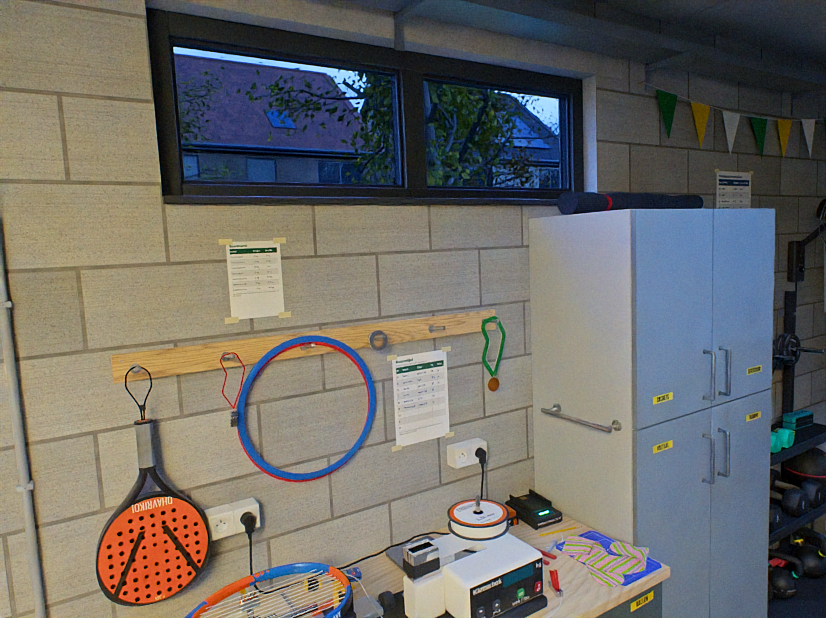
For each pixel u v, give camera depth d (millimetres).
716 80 2654
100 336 1395
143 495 1421
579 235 1899
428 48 1854
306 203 1630
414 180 1909
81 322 1372
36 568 1336
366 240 1757
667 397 1850
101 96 1363
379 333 1737
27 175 1297
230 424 1520
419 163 1915
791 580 2638
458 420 1989
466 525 1596
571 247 1933
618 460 1848
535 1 2050
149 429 1408
